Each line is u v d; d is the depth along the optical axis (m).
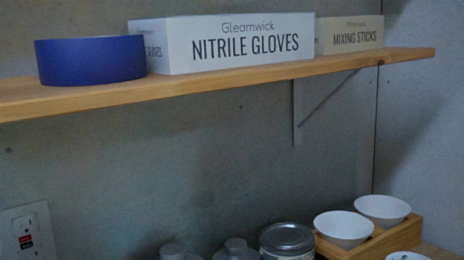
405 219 0.925
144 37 0.520
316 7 0.851
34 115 0.348
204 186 0.770
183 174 0.737
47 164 0.597
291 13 0.569
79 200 0.635
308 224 0.970
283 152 0.875
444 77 0.883
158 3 0.649
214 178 0.780
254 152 0.827
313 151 0.931
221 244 0.821
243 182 0.825
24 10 0.543
